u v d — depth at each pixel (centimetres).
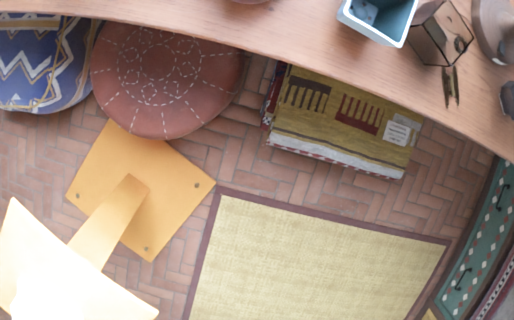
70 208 118.4
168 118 81.0
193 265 128.5
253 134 113.9
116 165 113.1
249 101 110.5
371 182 121.7
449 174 123.2
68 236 122.2
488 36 40.4
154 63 76.5
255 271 129.9
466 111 47.6
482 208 122.8
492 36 40.2
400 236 129.5
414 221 128.6
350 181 121.0
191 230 123.5
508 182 108.6
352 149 83.4
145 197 117.3
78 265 48.5
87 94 99.6
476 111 47.7
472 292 112.1
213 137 113.5
